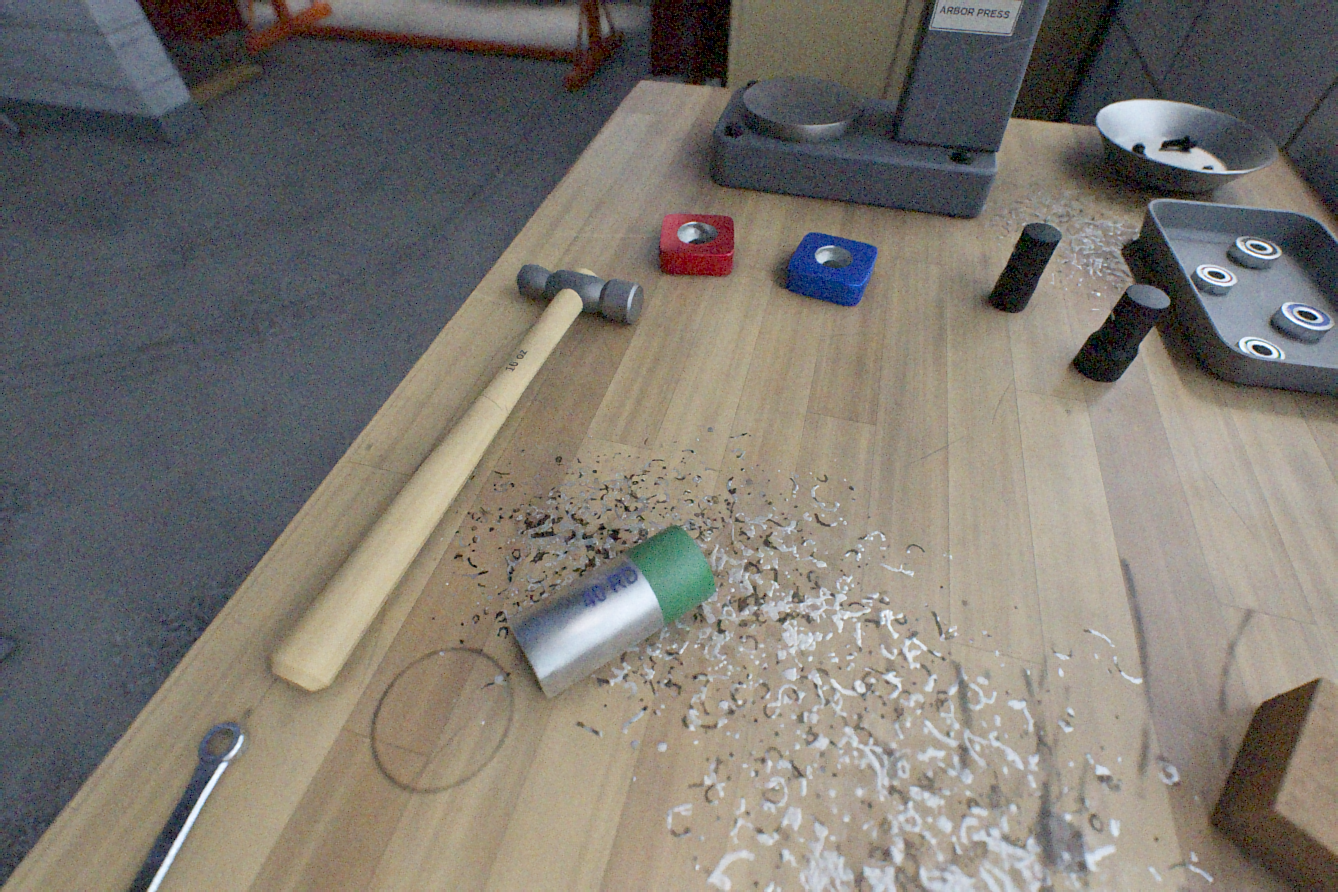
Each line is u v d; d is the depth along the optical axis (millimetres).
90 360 1764
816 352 437
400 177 2439
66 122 2721
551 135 2672
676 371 425
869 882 241
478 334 451
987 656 297
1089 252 515
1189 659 296
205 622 1258
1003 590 319
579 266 505
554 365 429
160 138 2644
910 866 244
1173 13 977
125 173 2468
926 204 547
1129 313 382
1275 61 711
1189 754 269
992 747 272
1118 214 553
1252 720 278
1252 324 449
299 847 249
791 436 387
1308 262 488
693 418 397
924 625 308
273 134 2688
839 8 1317
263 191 2373
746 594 318
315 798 260
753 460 375
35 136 2684
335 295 1954
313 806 258
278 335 1831
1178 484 362
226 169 2487
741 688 288
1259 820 232
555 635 264
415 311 1901
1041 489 360
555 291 451
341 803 259
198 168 2493
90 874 243
